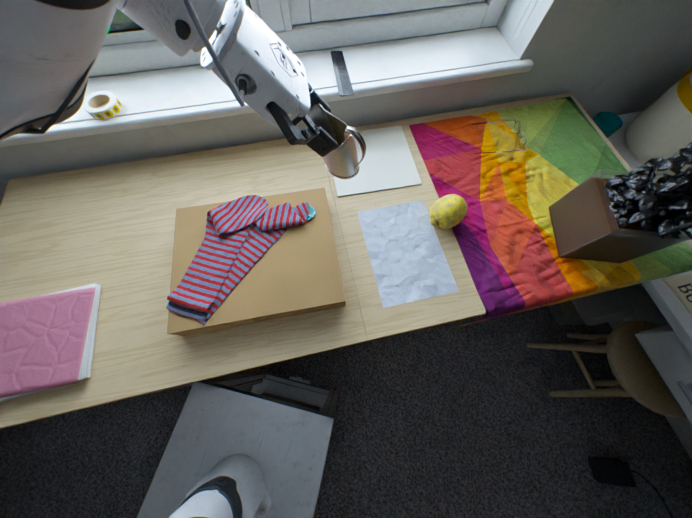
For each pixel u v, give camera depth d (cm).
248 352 52.9
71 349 51.2
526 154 73.1
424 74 68.1
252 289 52.7
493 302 56.7
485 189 68.5
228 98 63.9
